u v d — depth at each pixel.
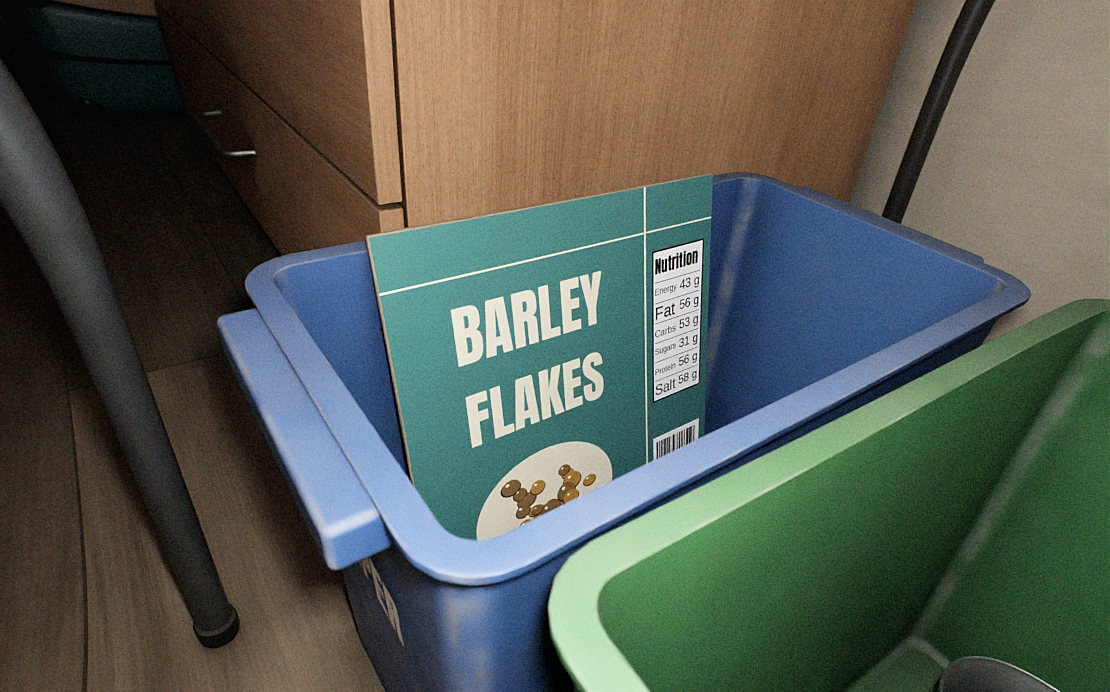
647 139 0.549
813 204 0.451
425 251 0.343
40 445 0.590
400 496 0.193
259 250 0.945
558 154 0.503
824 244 0.451
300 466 0.203
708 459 0.218
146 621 0.456
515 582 0.196
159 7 1.066
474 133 0.453
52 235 0.273
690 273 0.472
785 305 0.490
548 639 0.233
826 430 0.236
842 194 0.774
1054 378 0.358
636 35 0.489
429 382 0.368
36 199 0.264
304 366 0.243
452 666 0.223
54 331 0.737
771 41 0.575
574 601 0.168
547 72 0.462
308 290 0.321
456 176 0.461
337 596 0.485
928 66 0.698
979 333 0.356
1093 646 0.398
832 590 0.308
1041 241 0.657
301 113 0.537
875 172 0.779
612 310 0.436
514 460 0.424
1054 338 0.318
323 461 0.206
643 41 0.496
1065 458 0.380
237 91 0.738
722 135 0.600
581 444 0.457
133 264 0.880
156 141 1.310
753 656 0.286
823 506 0.245
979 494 0.393
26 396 0.643
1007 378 0.307
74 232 0.277
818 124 0.677
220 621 0.435
